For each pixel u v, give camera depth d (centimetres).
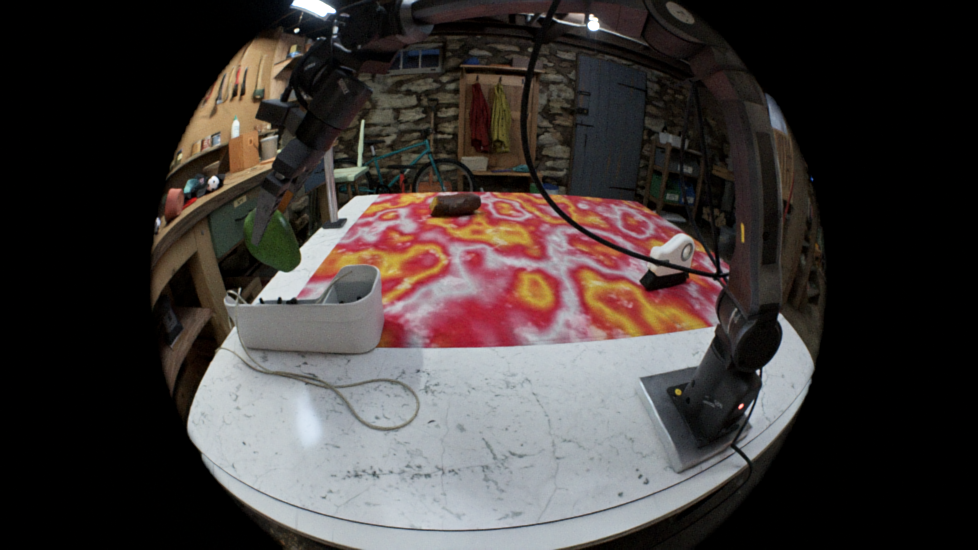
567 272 60.5
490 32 252.4
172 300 72.8
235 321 30.4
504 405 32.6
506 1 16.6
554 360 39.2
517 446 27.9
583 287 55.6
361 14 18.6
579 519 20.5
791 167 137.2
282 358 35.4
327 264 59.9
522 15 212.9
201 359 87.5
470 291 53.1
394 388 33.8
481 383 35.4
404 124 311.5
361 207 96.1
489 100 303.8
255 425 25.0
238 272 152.4
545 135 333.9
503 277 57.7
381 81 283.1
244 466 19.5
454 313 47.4
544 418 31.1
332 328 35.3
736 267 22.2
